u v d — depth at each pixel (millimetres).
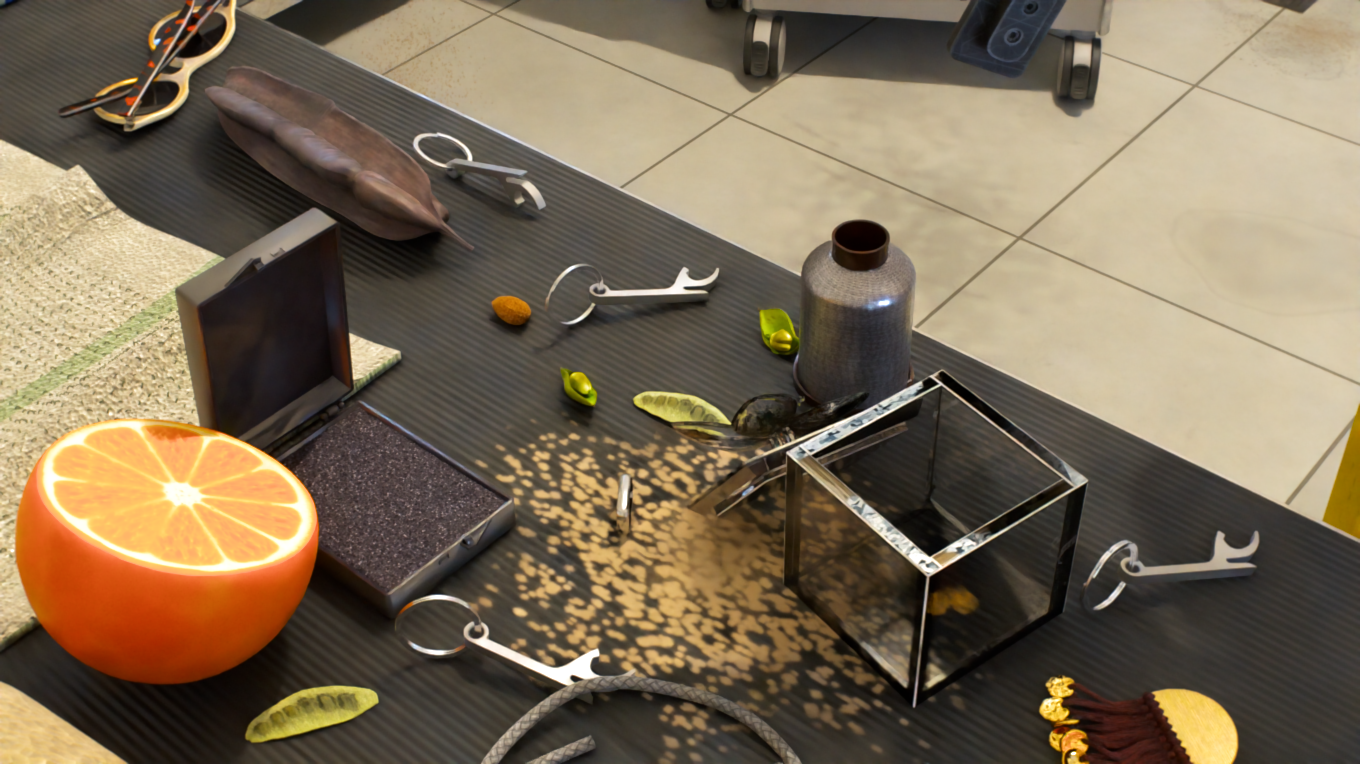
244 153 853
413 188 777
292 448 667
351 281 770
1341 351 1671
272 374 659
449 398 708
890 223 1851
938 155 1950
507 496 644
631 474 671
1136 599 615
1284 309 1723
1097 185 1897
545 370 720
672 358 724
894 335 671
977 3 603
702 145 1977
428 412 701
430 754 570
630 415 697
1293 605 611
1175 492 656
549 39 2173
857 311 657
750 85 2076
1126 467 667
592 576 630
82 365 723
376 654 604
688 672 595
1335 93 2032
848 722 576
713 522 650
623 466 674
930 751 567
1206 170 1915
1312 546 632
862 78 2082
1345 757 560
